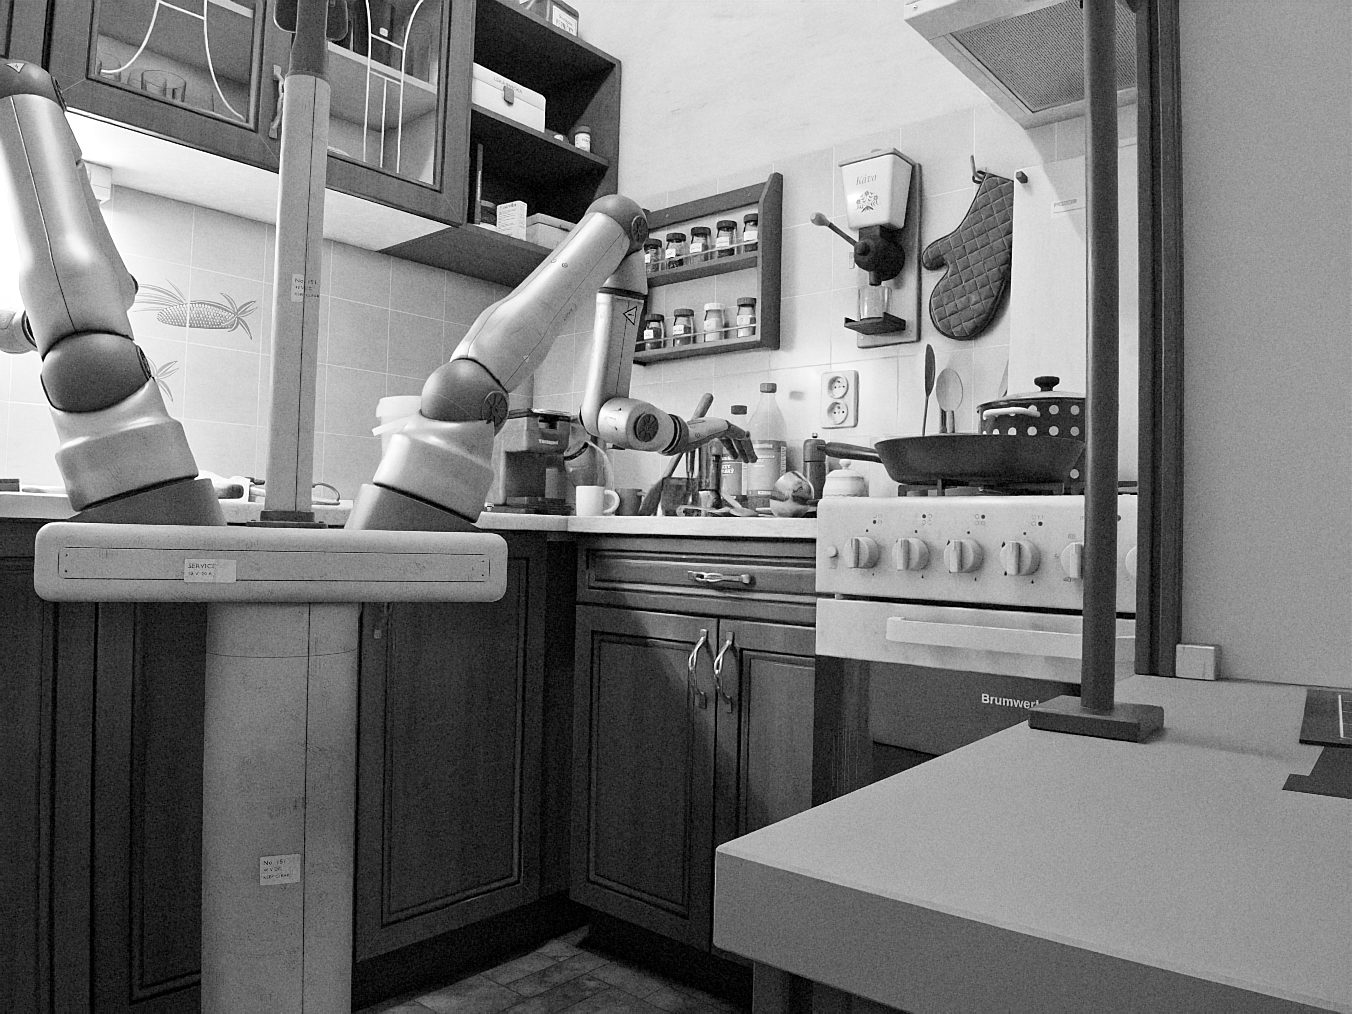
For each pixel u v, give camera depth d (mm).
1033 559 979
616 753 1785
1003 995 258
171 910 1320
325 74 1114
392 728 1601
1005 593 1019
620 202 1371
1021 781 415
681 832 1676
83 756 1231
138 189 1797
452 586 1082
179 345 1865
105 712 1253
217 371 1924
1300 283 724
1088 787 406
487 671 1750
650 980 1734
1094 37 543
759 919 308
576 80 2470
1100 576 533
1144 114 772
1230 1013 223
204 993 1061
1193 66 776
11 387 1642
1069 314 1576
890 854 315
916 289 1827
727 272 2146
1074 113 1634
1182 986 230
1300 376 722
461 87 2000
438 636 1669
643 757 1741
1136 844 328
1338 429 705
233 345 1948
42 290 1023
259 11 1668
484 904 1735
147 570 959
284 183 1091
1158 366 767
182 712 1336
